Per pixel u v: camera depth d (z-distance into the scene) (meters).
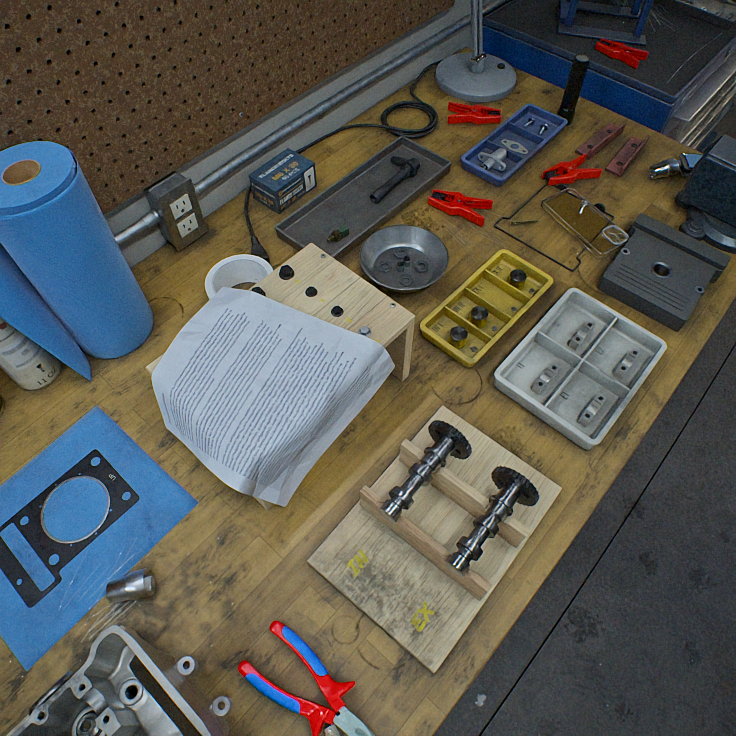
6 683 0.572
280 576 0.635
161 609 0.616
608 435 0.728
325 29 0.897
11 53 0.576
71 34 0.612
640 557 1.514
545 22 1.233
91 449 0.720
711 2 1.296
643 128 1.085
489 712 1.320
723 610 1.435
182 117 0.791
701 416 1.747
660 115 1.100
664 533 1.549
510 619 0.609
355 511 0.664
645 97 1.098
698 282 0.832
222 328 0.646
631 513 1.582
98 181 0.748
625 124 1.062
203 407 0.597
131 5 0.644
